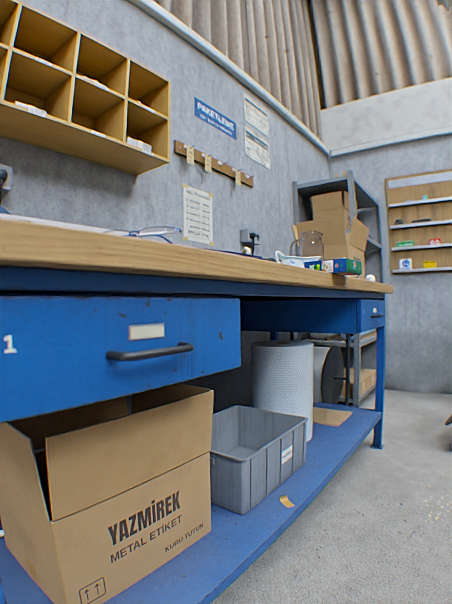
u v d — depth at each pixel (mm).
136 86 1267
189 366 542
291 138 2534
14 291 374
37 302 356
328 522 1079
